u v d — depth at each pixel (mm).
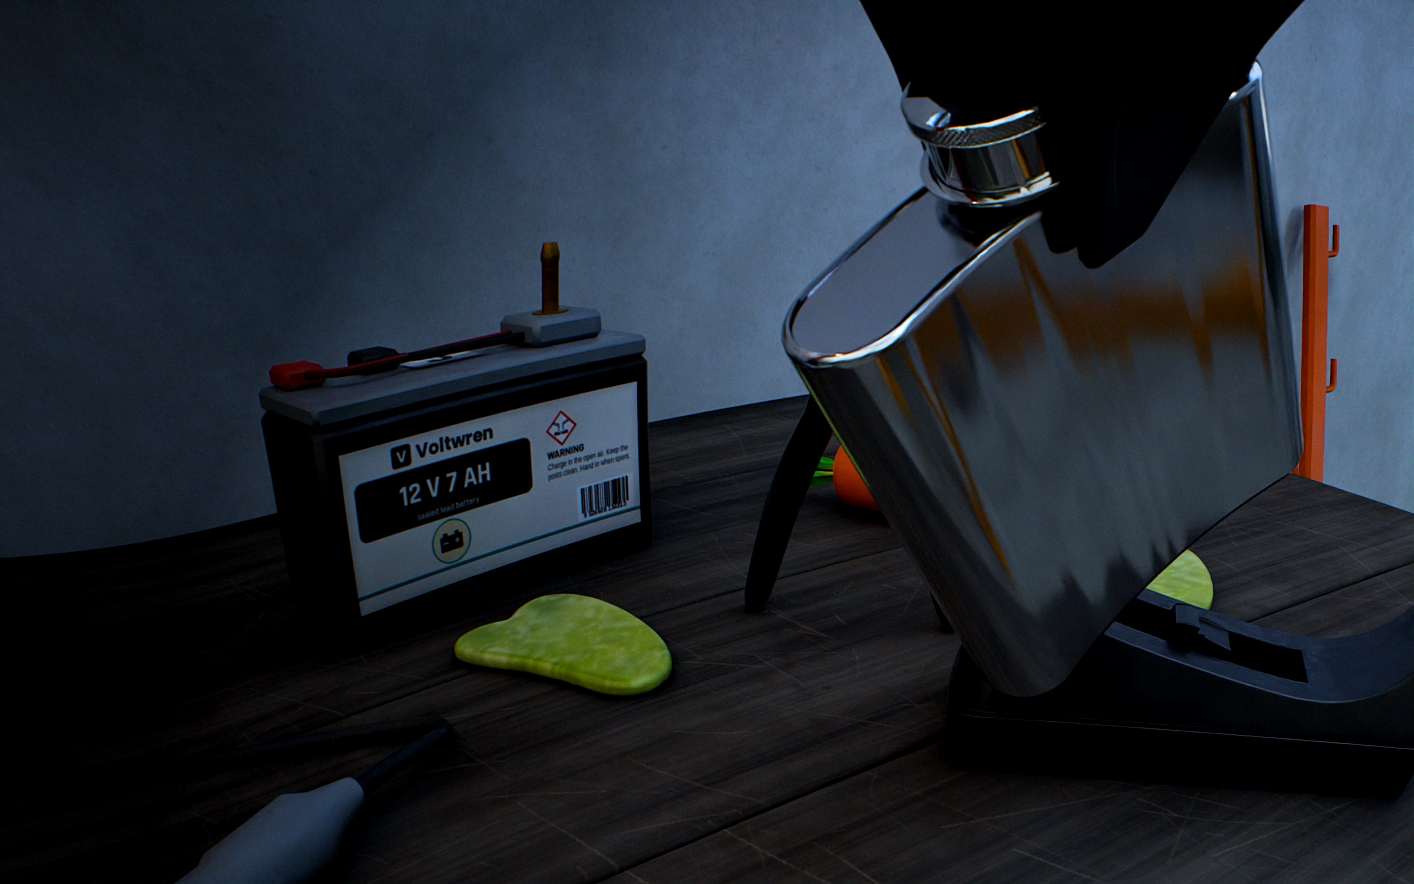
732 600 438
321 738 312
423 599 390
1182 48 141
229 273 441
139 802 278
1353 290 1201
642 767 328
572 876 280
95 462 433
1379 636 371
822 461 536
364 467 346
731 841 302
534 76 505
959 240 158
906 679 393
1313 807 350
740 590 448
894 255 159
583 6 505
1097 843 321
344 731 316
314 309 476
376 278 494
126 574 420
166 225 419
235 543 462
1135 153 151
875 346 152
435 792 304
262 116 427
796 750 346
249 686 344
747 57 592
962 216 160
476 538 401
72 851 255
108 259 411
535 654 370
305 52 429
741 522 516
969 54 148
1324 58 987
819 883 291
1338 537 583
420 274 511
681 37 554
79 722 311
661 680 368
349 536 351
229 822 277
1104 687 336
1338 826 343
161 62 402
